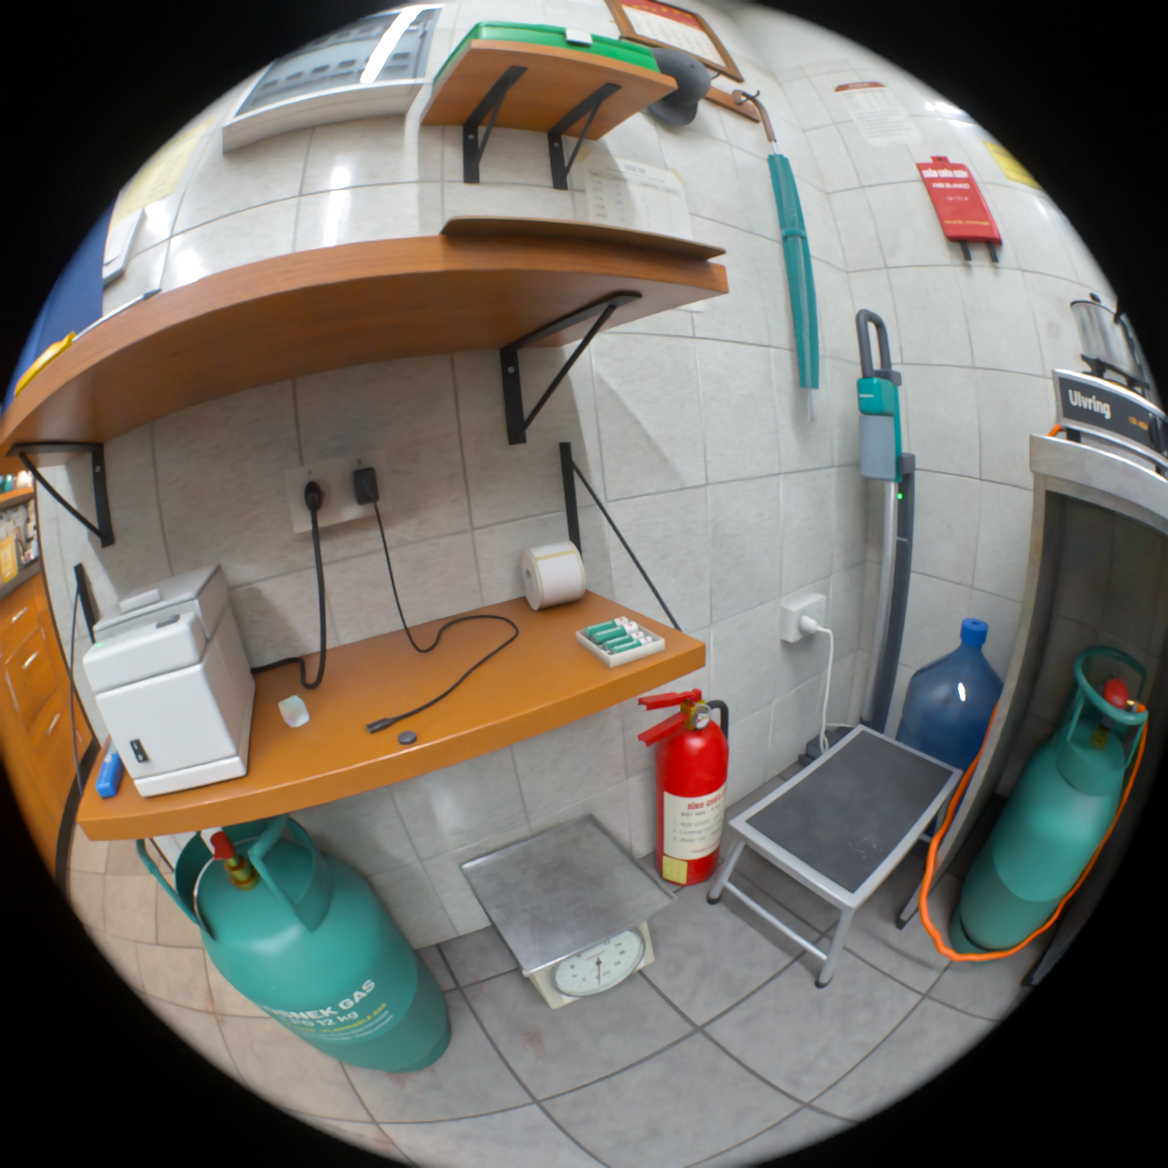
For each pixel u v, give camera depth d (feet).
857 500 3.575
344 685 1.564
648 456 2.475
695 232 2.301
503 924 1.959
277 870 1.397
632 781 2.949
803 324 2.598
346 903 1.437
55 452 0.758
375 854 2.179
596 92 1.315
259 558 1.674
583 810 2.803
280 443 1.621
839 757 2.684
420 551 2.018
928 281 2.447
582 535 2.388
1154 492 0.486
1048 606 1.872
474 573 2.161
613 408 2.316
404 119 1.366
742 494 2.867
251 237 1.266
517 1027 1.884
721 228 2.380
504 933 1.903
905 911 1.829
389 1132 0.803
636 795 3.001
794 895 2.611
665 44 1.663
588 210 1.974
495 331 1.579
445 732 1.274
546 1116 1.201
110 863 2.183
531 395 2.101
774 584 3.200
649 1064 1.564
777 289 2.697
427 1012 1.517
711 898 2.680
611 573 2.526
